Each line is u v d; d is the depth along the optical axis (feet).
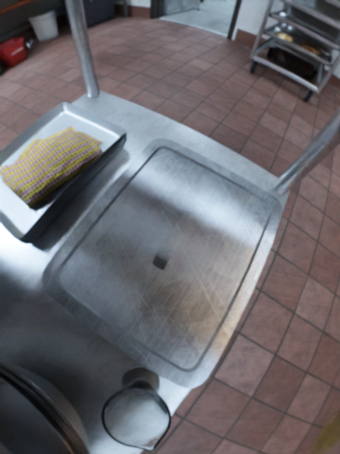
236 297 0.806
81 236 0.887
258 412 1.463
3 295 1.064
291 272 2.041
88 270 0.843
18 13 3.639
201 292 0.824
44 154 1.209
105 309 0.784
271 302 1.915
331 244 2.188
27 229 1.131
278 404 1.483
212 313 0.791
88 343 0.999
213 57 3.932
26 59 3.933
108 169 1.442
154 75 3.425
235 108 3.100
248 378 1.613
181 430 1.410
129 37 4.330
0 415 0.691
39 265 1.153
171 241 0.806
